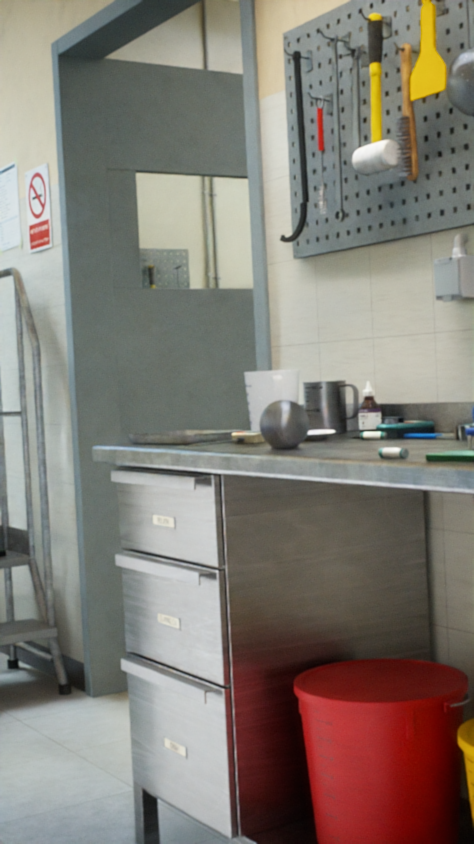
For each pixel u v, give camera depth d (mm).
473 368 2315
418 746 2010
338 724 2027
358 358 2622
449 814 2064
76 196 3886
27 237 4187
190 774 2305
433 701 2005
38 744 3440
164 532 2337
